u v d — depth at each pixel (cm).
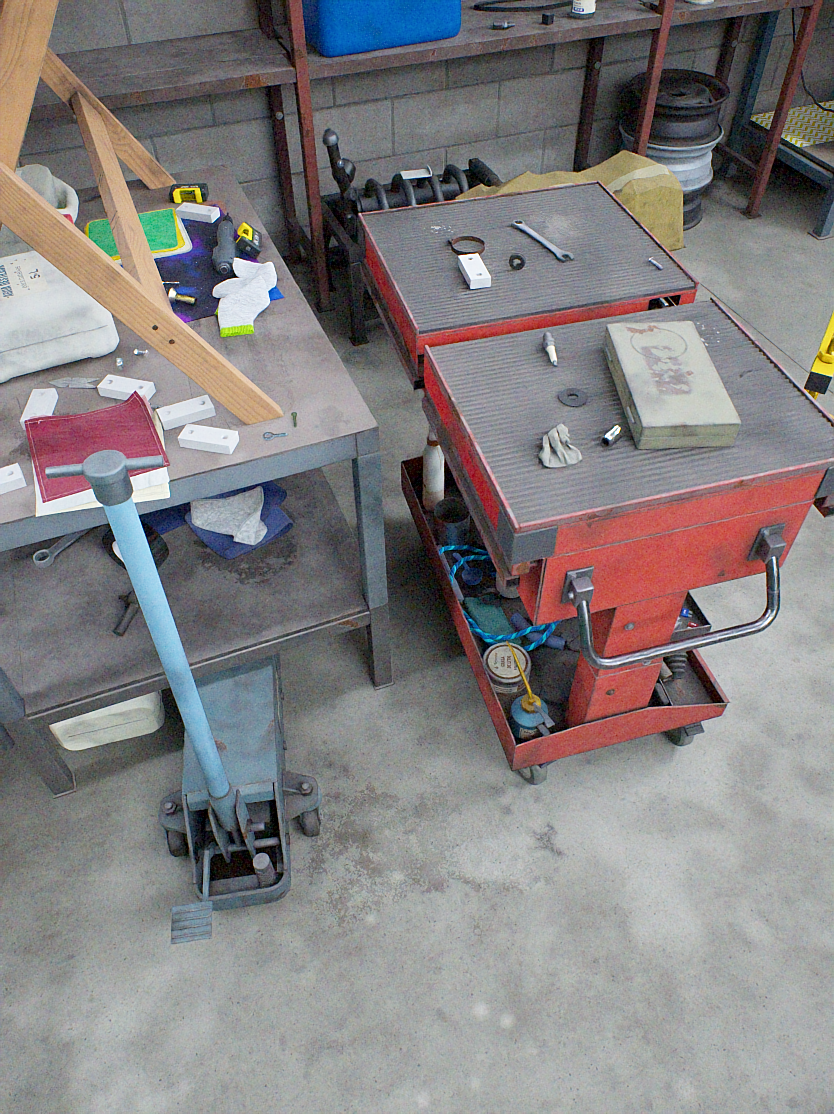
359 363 269.7
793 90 299.5
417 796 168.9
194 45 248.0
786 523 120.3
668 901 154.3
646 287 142.6
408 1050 138.6
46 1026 141.6
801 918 152.0
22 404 136.8
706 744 176.0
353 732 178.9
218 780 133.2
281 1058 138.0
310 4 232.8
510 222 159.5
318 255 276.0
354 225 265.9
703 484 109.6
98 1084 135.8
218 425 132.5
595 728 153.6
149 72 233.0
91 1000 144.2
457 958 148.1
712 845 161.3
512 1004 143.0
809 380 206.3
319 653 192.9
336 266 294.5
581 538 109.3
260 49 244.6
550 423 118.7
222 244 164.7
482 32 253.0
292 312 154.5
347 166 253.0
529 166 328.5
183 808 147.2
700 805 166.9
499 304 139.6
